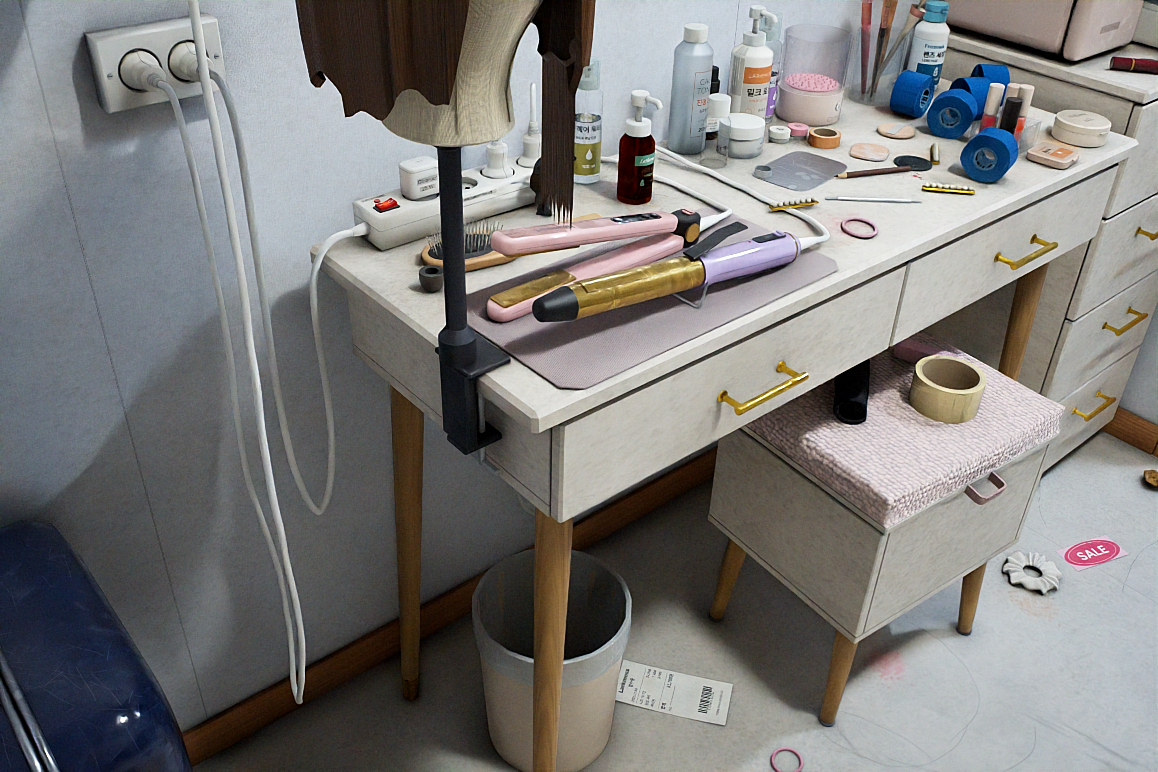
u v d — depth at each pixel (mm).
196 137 1046
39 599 958
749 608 1712
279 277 1183
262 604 1393
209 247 972
